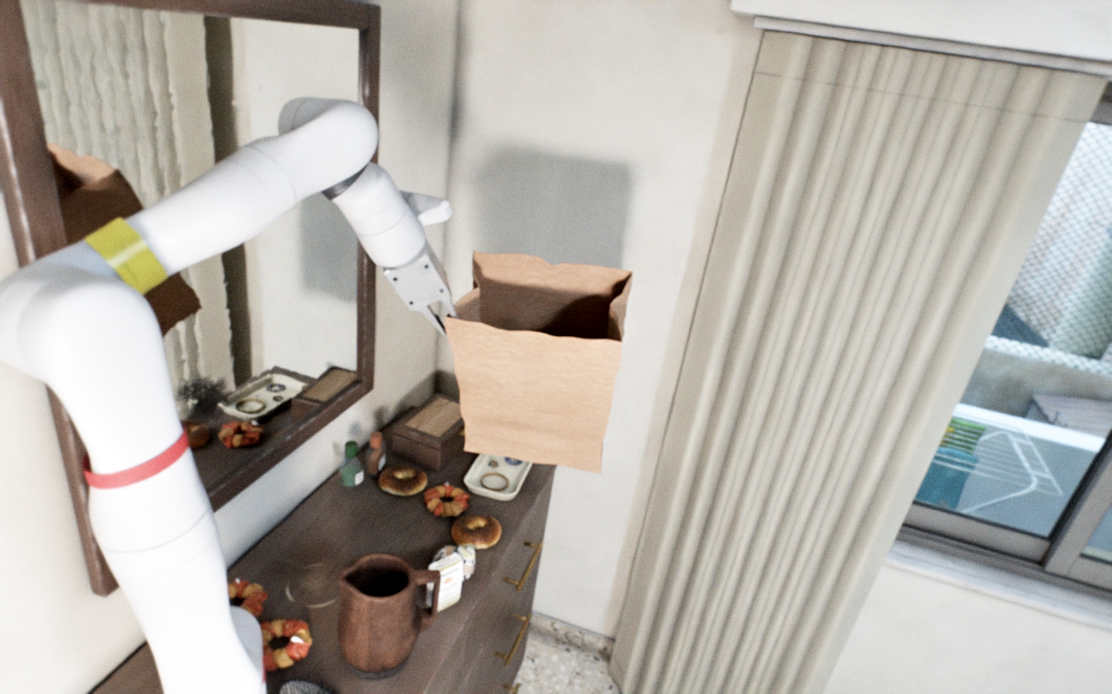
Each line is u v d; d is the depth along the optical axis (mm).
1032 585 1726
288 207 652
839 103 1302
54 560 891
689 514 1764
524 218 1731
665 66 1492
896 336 1432
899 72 1249
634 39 1490
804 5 1226
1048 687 1787
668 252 1650
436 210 829
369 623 1016
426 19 1446
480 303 1140
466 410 1125
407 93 1447
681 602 1901
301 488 1439
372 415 1672
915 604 1813
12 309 482
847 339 1475
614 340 1010
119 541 572
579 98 1574
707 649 1898
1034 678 1789
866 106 1291
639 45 1491
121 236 564
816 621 1769
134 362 518
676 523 1791
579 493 2013
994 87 1215
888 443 1526
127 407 524
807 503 1635
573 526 2068
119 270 562
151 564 588
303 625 1121
